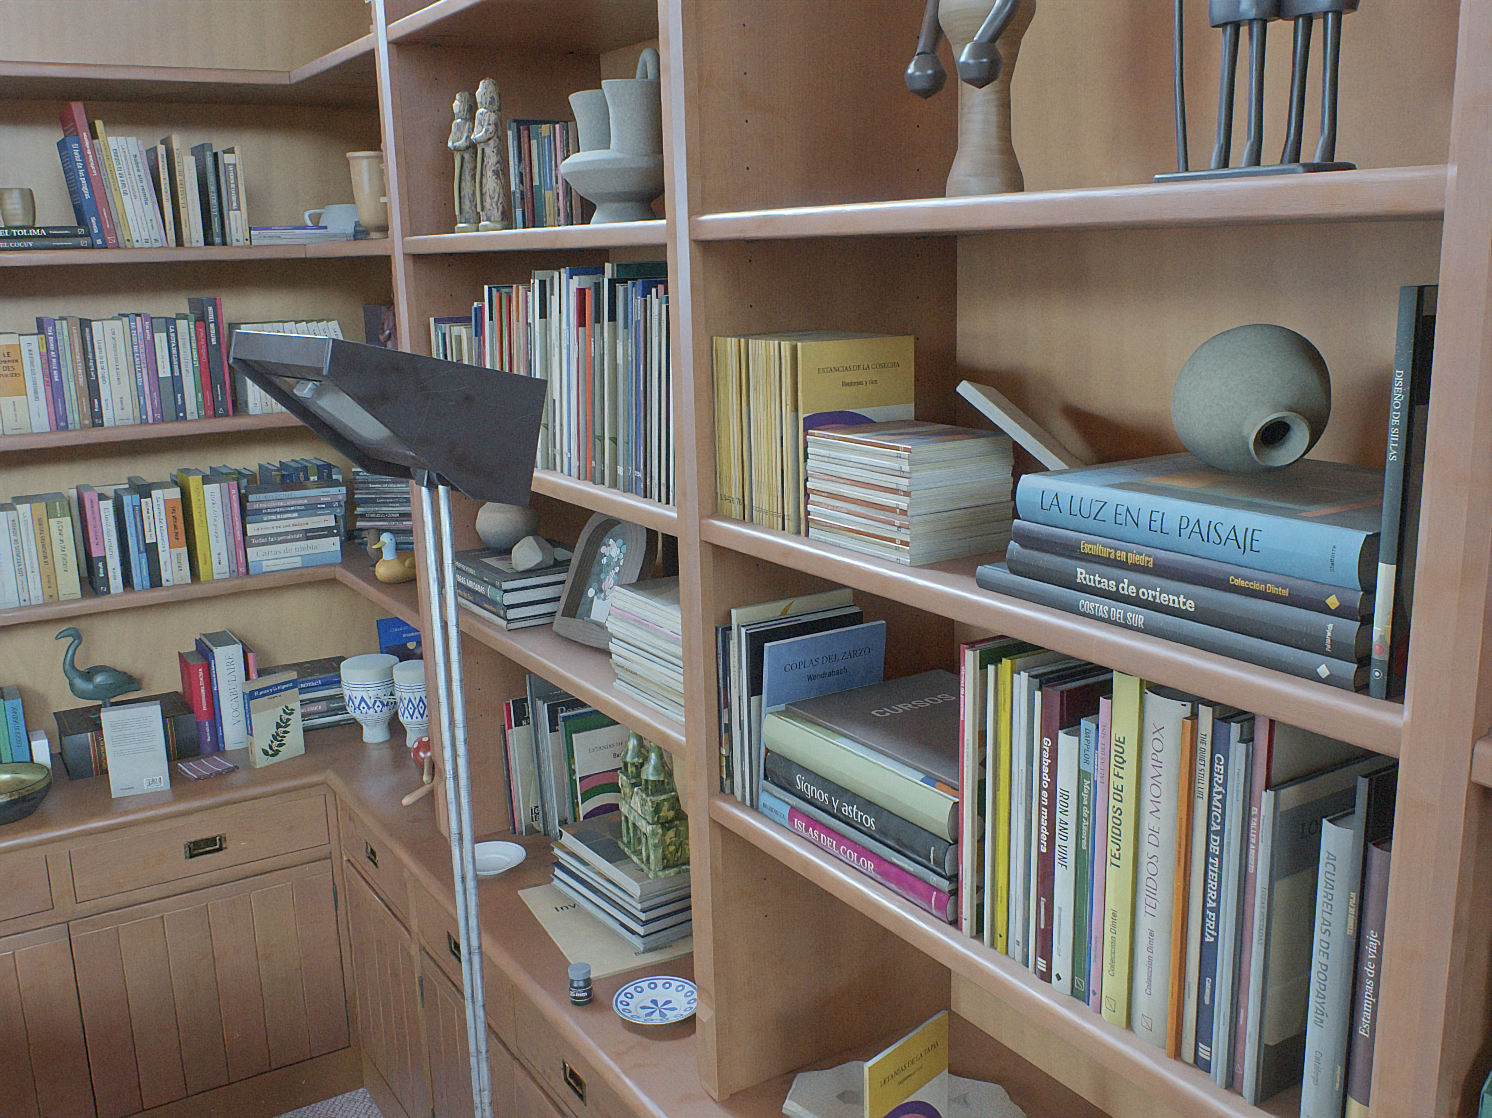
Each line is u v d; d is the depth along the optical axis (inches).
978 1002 74.75
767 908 68.81
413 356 34.56
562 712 98.40
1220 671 38.71
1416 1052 34.57
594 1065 73.52
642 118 69.00
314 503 115.51
